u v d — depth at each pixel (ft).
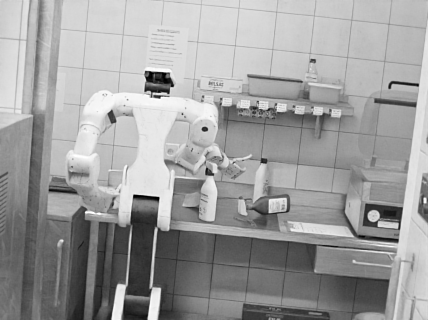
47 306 13.290
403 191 13.252
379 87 15.249
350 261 13.302
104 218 13.356
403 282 8.257
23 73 8.196
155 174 12.238
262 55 15.246
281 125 15.413
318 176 15.521
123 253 15.863
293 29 15.160
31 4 7.894
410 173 8.473
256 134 15.453
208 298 15.926
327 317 15.257
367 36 15.127
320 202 15.468
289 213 14.749
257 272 15.820
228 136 15.478
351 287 15.795
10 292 7.704
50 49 8.152
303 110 14.438
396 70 15.194
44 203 8.624
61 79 15.435
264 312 15.288
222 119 15.424
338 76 15.249
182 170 15.598
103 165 15.639
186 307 15.967
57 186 14.711
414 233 8.013
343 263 13.310
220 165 14.145
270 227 13.526
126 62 15.354
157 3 15.183
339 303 15.847
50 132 8.562
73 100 15.489
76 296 14.158
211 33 15.224
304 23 15.137
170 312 15.718
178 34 15.242
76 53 15.364
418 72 15.183
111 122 12.340
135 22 15.246
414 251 7.931
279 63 15.255
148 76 12.340
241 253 15.779
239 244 15.756
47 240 13.137
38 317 8.875
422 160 7.997
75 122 15.545
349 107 14.405
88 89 15.450
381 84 15.240
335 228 13.869
